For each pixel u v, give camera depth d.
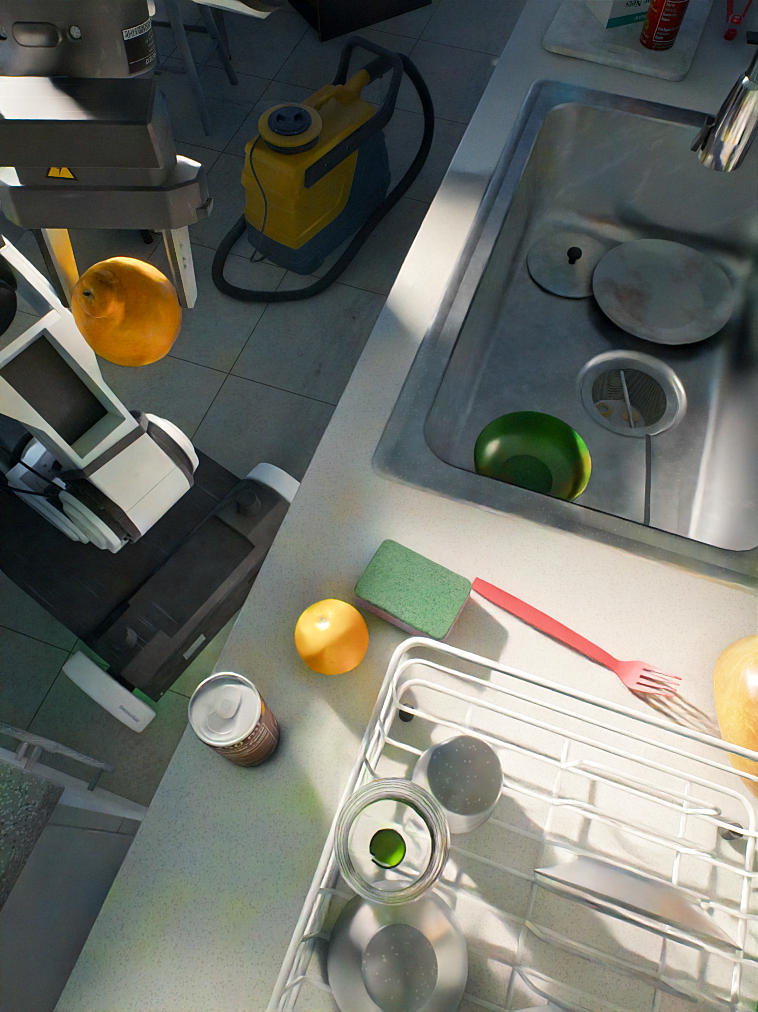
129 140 0.324
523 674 0.519
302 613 0.670
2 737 1.449
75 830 0.688
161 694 1.405
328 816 0.590
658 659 0.650
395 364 0.805
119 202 0.408
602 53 1.054
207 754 0.613
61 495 1.018
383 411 0.775
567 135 1.056
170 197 0.408
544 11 1.123
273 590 0.681
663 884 0.449
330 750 0.614
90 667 1.313
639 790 0.599
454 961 0.491
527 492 0.727
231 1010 0.530
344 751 0.614
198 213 0.426
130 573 1.428
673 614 0.670
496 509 0.717
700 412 1.005
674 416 1.018
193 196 0.418
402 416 0.768
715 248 1.124
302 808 0.593
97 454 0.975
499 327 1.072
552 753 0.613
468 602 0.675
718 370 1.036
